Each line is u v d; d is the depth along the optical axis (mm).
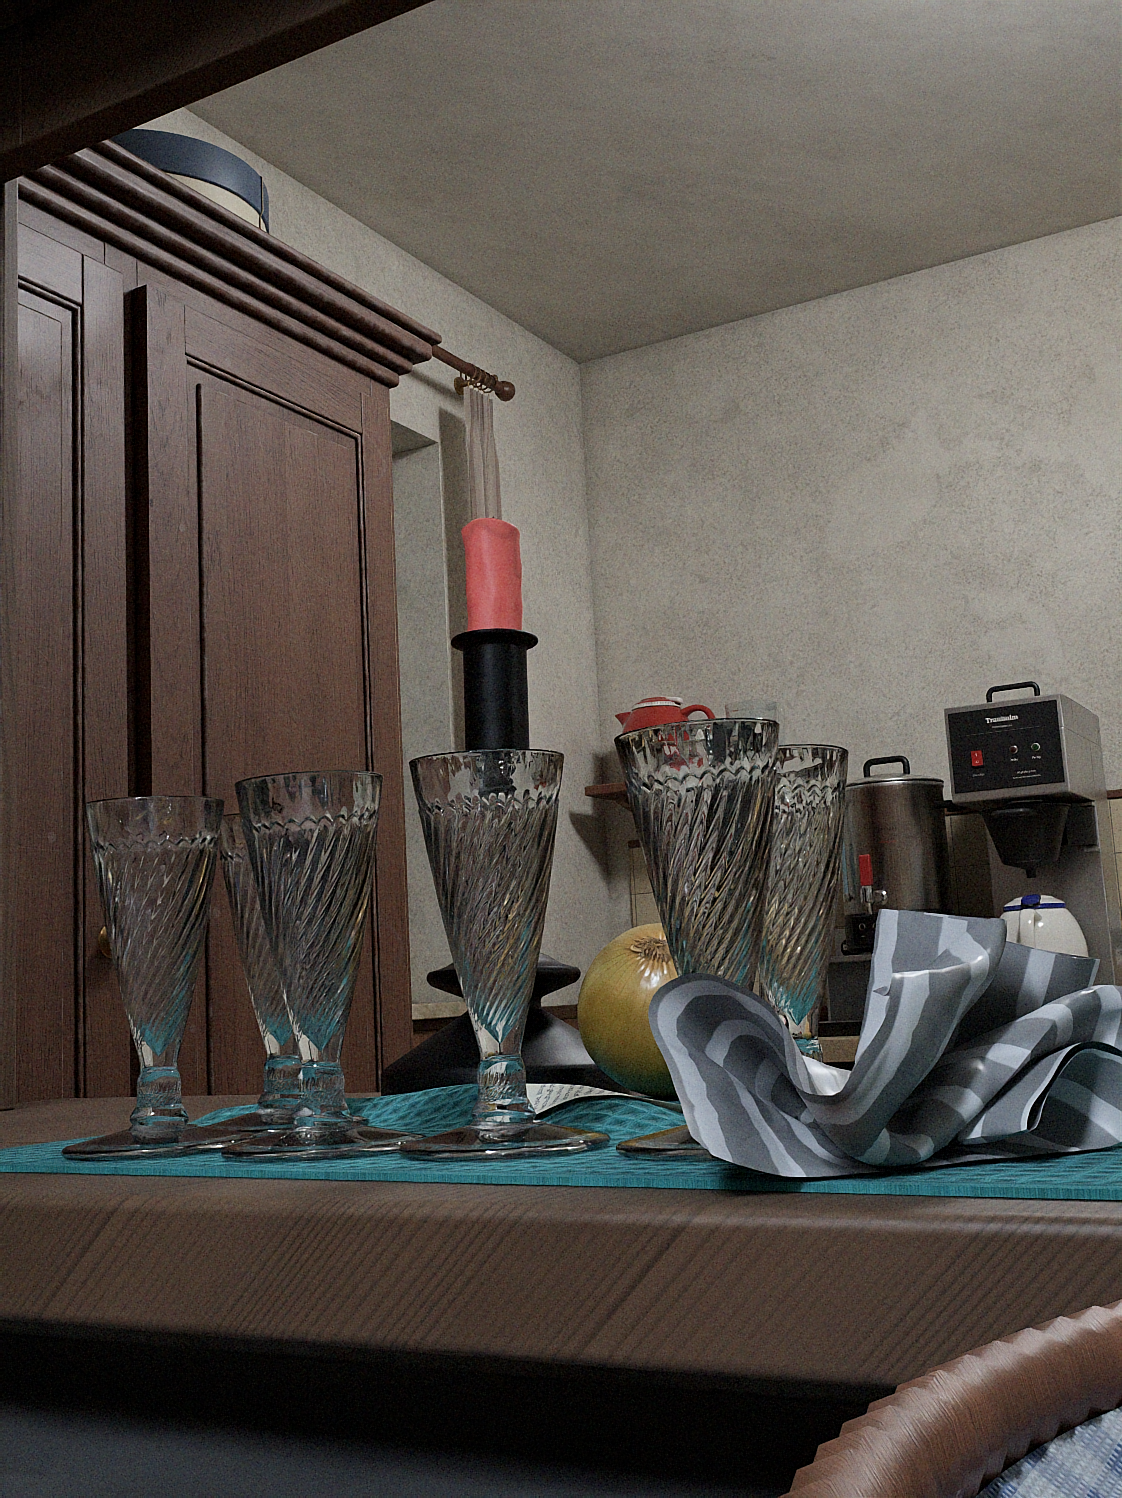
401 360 2196
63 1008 1546
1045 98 2856
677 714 3540
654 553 3783
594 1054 719
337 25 901
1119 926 3064
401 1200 428
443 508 3315
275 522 1918
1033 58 2729
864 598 3505
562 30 2580
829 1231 364
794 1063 408
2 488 1026
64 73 993
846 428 3572
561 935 3521
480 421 3301
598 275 3468
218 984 1732
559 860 3555
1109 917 2991
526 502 3628
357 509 2080
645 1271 386
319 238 3047
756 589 3639
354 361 2124
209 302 1894
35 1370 611
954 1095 418
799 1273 367
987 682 3347
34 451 1596
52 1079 1516
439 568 3292
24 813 1527
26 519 1575
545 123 2853
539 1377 564
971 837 3319
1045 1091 419
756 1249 372
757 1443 463
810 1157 416
